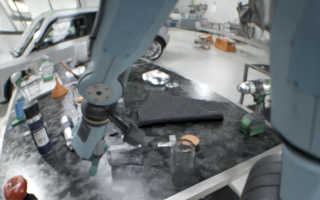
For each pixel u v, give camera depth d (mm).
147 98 928
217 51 4985
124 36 189
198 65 3747
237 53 5113
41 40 2504
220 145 704
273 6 3547
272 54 135
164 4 153
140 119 799
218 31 5996
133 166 647
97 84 262
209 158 662
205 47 5325
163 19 177
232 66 3883
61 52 2784
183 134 745
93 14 2654
